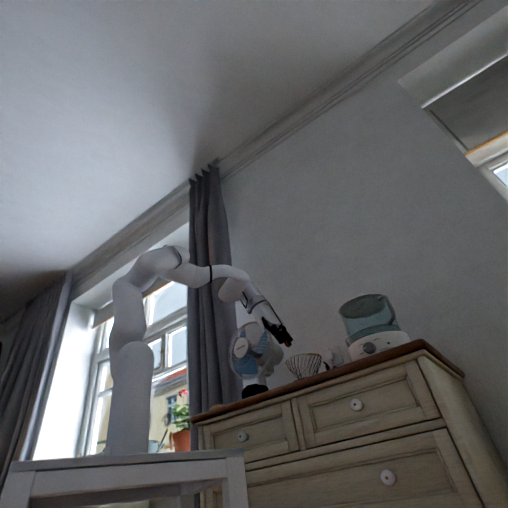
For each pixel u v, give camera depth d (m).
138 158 2.456
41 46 1.841
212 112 2.248
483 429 0.949
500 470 0.838
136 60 1.947
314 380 0.939
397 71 1.958
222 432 1.073
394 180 1.626
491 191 1.322
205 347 1.640
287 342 1.219
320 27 1.923
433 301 1.269
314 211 1.856
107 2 1.724
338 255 1.628
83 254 3.196
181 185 2.674
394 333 1.007
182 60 1.975
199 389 1.551
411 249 1.416
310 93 2.222
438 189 1.464
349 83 2.144
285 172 2.165
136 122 2.240
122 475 0.617
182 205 2.767
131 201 2.762
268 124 2.364
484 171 1.728
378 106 1.922
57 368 2.880
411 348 0.825
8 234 2.887
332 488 0.817
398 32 1.981
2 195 2.568
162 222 2.874
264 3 1.803
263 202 2.162
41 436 2.549
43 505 0.799
